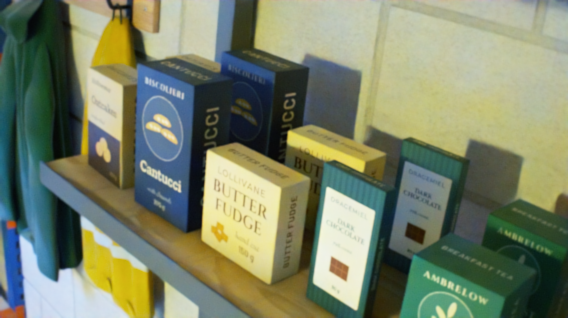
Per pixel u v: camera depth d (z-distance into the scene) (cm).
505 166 84.4
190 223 83.2
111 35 133.5
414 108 92.8
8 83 161.7
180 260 77.5
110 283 153.6
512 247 65.7
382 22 94.1
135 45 138.6
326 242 69.2
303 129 87.2
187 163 80.1
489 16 81.9
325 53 102.4
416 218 76.7
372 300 67.3
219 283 74.0
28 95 153.6
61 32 155.4
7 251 208.0
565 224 66.2
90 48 152.4
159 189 85.2
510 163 83.9
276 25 108.6
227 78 80.2
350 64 99.3
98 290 174.6
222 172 76.6
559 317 67.9
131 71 93.2
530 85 79.8
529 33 78.8
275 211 71.5
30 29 151.2
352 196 65.3
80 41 155.2
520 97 81.1
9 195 175.2
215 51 112.5
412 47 91.1
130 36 133.0
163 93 80.5
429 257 57.6
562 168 78.8
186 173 80.6
